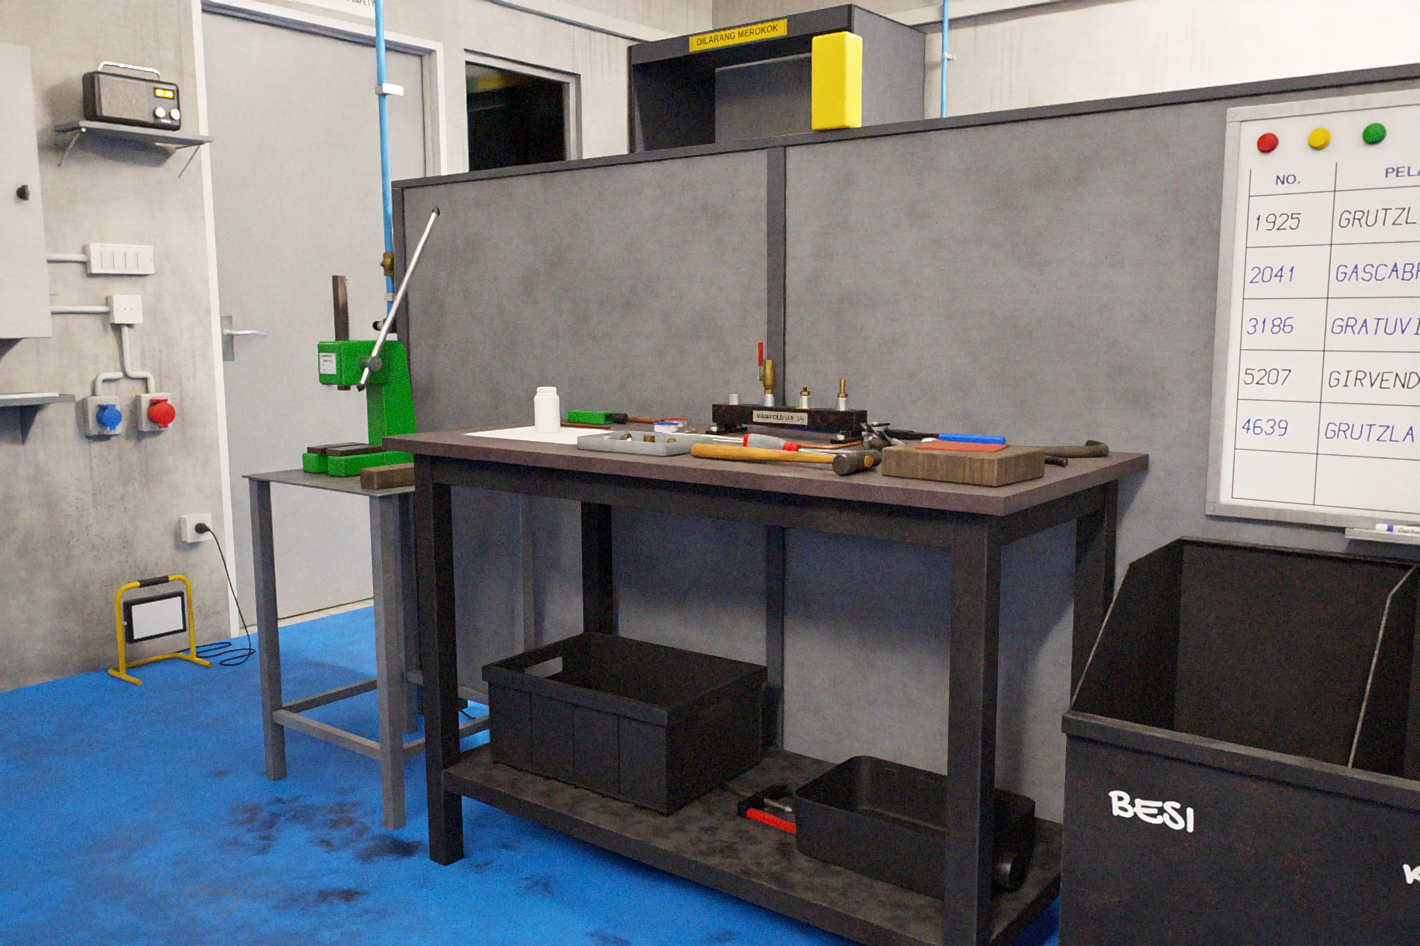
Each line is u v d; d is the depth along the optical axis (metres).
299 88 4.097
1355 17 4.071
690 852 1.938
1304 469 1.771
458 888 2.235
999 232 2.047
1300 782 1.358
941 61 5.020
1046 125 1.975
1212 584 1.877
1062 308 1.993
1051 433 2.030
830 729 2.383
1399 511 1.700
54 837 2.462
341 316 2.659
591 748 2.162
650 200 2.517
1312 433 1.759
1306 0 4.157
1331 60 4.130
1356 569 1.748
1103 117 1.916
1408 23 3.979
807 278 2.297
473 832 2.476
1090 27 4.624
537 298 2.758
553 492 2.021
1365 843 1.344
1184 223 1.858
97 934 2.074
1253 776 1.411
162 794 2.681
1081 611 1.930
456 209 2.896
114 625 3.660
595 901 2.183
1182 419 1.893
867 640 2.305
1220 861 1.446
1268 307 1.777
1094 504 1.852
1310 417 1.758
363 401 4.409
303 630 4.074
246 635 4.013
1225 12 4.321
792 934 2.064
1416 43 3.971
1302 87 1.728
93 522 3.584
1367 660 1.752
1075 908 1.570
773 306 2.344
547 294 2.737
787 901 1.806
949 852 1.617
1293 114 1.724
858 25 4.613
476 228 2.860
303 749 2.955
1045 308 2.011
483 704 3.044
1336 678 1.781
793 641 2.415
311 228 4.178
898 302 2.182
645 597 2.654
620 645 2.484
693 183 2.442
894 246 2.174
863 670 2.319
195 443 3.821
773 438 1.900
